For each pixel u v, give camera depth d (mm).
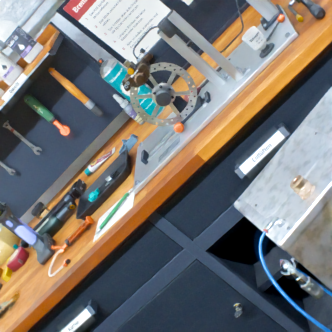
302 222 1044
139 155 1877
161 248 1717
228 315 1803
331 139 1128
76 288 1774
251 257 1956
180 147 1664
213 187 1643
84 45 2225
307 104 1550
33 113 2174
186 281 1758
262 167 1619
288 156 1214
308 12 1595
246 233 2065
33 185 2282
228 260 1820
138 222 1649
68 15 2036
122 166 1978
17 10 2123
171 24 1571
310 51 1465
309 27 1525
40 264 1999
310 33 1495
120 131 2286
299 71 1484
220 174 1628
